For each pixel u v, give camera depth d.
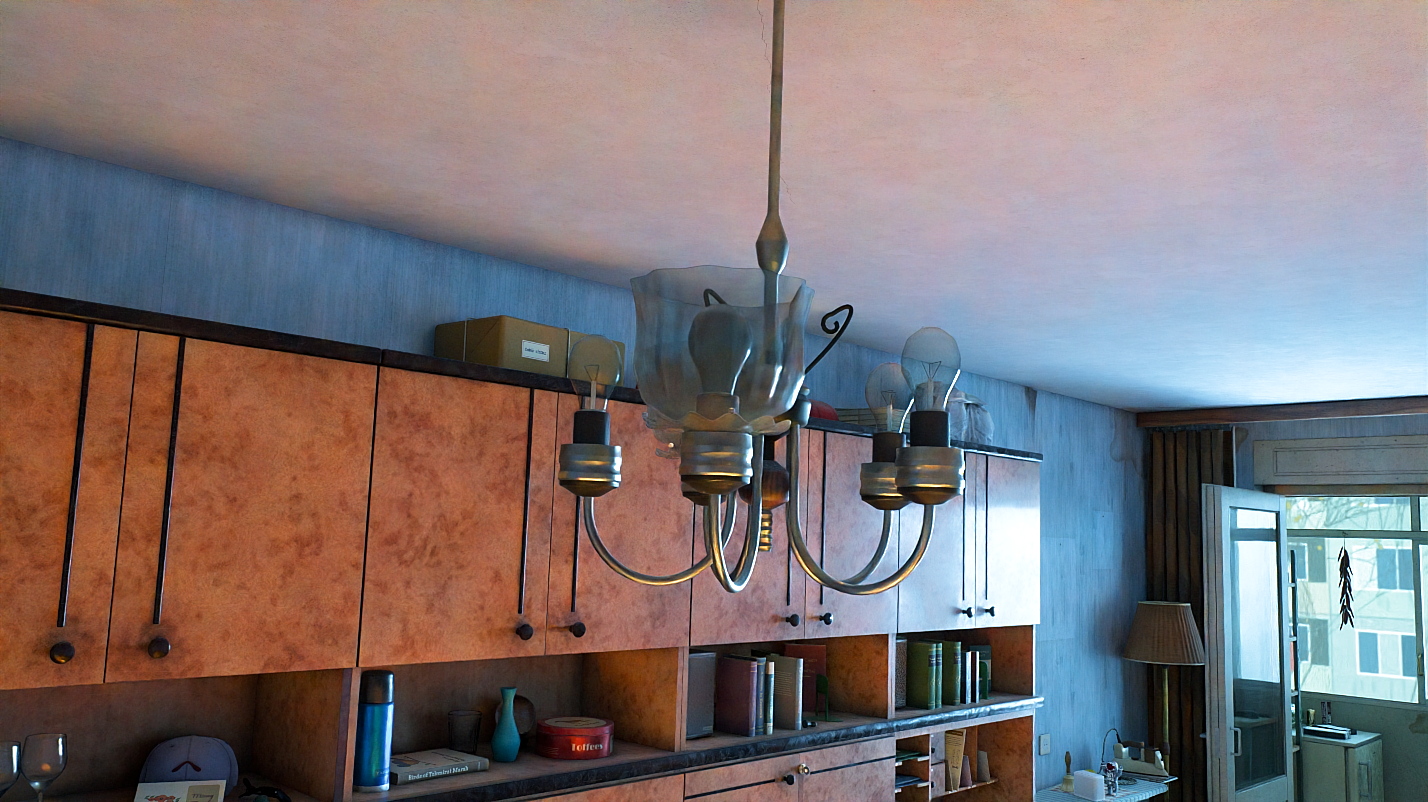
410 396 2.255
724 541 1.163
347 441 2.151
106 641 1.826
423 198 2.439
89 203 2.235
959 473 1.052
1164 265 2.794
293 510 2.066
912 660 3.663
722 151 2.080
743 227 2.581
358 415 2.171
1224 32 1.540
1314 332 3.558
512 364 2.565
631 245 2.774
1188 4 1.465
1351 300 3.103
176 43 1.689
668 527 2.747
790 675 3.156
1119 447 5.580
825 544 3.185
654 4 1.514
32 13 1.605
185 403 1.938
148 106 1.951
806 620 3.105
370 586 2.168
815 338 3.883
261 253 2.482
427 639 2.250
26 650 1.743
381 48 1.682
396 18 1.582
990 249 2.699
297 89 1.852
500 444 2.405
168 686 2.264
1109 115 1.846
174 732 2.267
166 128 2.057
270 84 1.835
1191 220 2.411
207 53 1.721
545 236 2.717
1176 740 5.464
